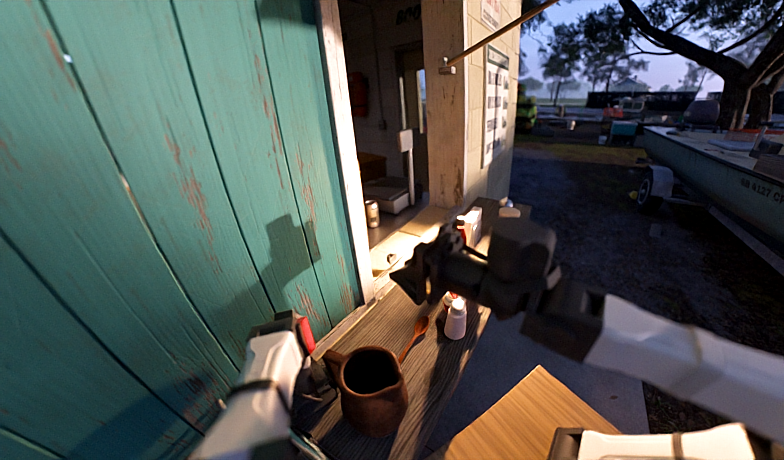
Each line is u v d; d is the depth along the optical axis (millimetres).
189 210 316
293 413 380
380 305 746
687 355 156
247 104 347
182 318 330
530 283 236
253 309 432
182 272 322
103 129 221
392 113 2638
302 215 486
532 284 235
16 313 187
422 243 324
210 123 312
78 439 237
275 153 408
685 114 3333
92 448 249
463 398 1221
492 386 1254
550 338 227
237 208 374
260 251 424
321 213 525
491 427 451
